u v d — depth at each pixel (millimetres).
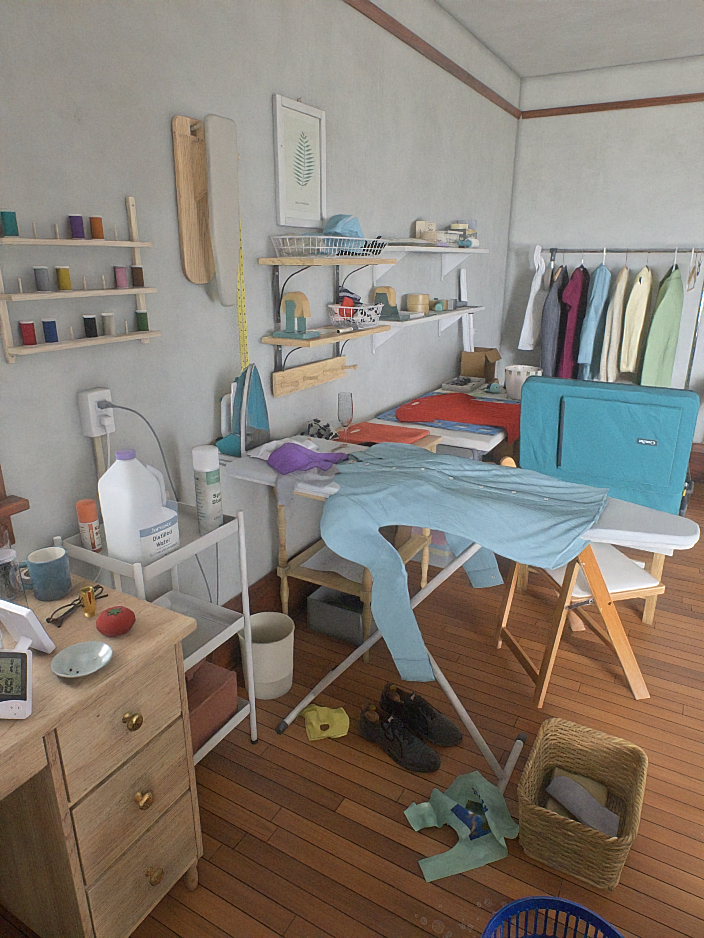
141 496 1405
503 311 4616
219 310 1968
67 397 1545
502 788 1769
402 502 1495
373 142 2616
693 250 3593
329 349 2581
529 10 2985
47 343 1427
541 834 1540
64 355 1518
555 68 3898
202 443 2001
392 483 1561
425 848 1615
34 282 1421
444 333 3671
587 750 1784
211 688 1797
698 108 3707
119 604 1327
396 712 2049
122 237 1608
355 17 2353
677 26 3179
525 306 4527
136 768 1232
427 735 1966
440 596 2813
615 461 2361
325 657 2381
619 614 2680
